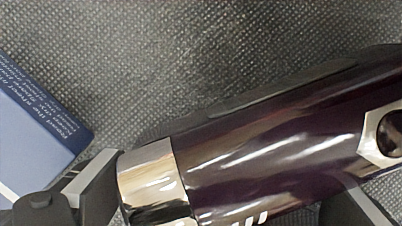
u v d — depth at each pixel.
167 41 0.146
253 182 0.094
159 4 0.143
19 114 0.114
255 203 0.095
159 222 0.093
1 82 0.117
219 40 0.147
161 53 0.146
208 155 0.097
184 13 0.145
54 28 0.141
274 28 0.148
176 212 0.093
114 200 0.114
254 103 0.111
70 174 0.104
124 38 0.144
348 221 0.097
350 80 0.103
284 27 0.149
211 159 0.096
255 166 0.094
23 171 0.118
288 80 0.122
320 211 0.121
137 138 0.138
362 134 0.094
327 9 0.149
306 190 0.096
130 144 0.152
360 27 0.151
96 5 0.141
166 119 0.151
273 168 0.094
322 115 0.097
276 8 0.147
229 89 0.151
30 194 0.081
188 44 0.147
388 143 0.093
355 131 0.094
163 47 0.146
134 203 0.094
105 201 0.104
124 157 0.106
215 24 0.146
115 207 0.117
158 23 0.144
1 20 0.139
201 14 0.145
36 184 0.119
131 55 0.146
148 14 0.143
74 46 0.143
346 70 0.110
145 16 0.143
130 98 0.148
